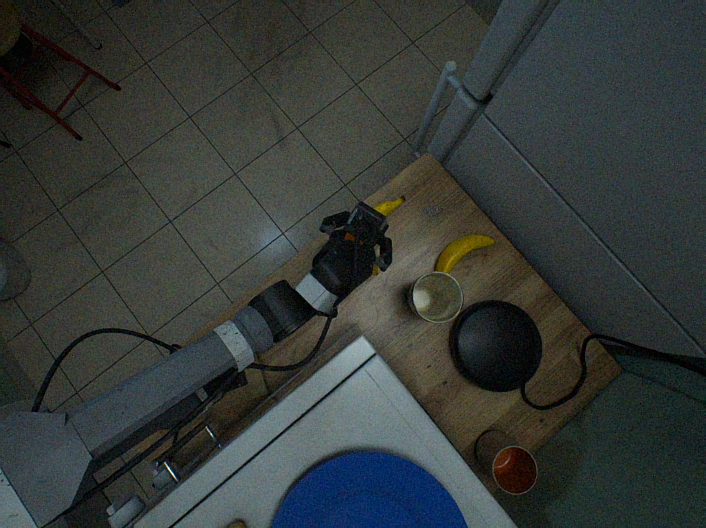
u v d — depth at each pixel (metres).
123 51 1.746
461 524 0.352
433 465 0.377
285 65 1.744
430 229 0.693
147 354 1.531
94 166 1.655
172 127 1.689
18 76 1.562
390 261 0.514
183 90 1.718
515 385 0.632
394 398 0.387
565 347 0.662
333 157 1.675
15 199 1.627
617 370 0.657
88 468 0.244
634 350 0.687
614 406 0.601
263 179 1.655
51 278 1.575
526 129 0.494
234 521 0.367
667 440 0.483
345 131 1.696
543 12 0.379
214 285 1.578
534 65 0.417
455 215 0.698
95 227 1.612
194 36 1.762
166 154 1.668
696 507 0.393
